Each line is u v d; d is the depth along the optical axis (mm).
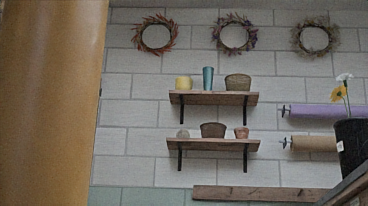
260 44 3348
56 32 329
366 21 3402
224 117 3139
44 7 334
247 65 3286
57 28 331
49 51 322
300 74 3250
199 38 3378
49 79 315
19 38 325
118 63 3316
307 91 3199
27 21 330
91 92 339
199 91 2993
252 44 3296
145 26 3391
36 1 336
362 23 3396
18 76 314
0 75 319
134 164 3028
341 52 3310
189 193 2948
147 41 3377
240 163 3016
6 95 309
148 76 3270
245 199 2899
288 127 3102
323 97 3179
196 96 3034
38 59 319
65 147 307
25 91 309
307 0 3348
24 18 331
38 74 314
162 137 3095
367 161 1132
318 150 2937
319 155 3025
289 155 3029
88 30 347
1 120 303
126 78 3268
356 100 3166
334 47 3251
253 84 3228
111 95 3221
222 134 2926
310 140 2927
